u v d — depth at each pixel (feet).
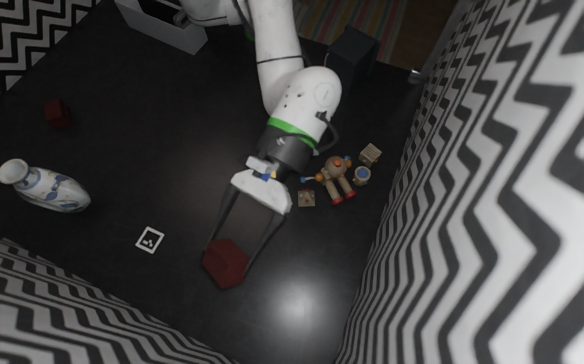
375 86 3.503
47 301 1.708
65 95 3.483
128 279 2.639
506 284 0.689
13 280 1.781
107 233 2.810
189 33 3.487
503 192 0.859
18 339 1.162
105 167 3.094
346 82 3.256
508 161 0.899
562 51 0.843
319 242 2.760
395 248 1.839
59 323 1.490
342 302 2.549
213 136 3.239
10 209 2.915
